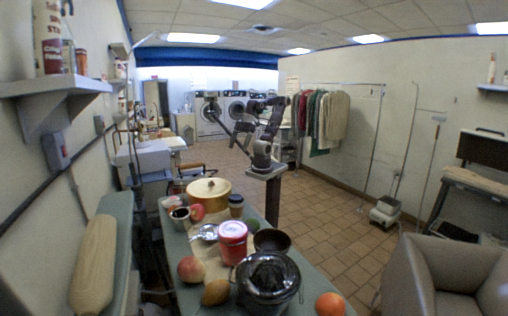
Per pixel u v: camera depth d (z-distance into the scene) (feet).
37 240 1.086
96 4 3.082
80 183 2.207
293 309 1.436
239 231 1.860
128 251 1.307
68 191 1.816
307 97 9.426
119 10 6.158
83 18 2.434
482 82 4.047
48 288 1.035
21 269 0.829
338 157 10.034
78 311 0.680
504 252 2.193
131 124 8.742
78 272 0.844
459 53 4.419
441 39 4.774
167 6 7.963
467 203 4.915
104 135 3.699
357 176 9.126
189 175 3.822
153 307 2.223
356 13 8.353
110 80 4.564
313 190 9.916
